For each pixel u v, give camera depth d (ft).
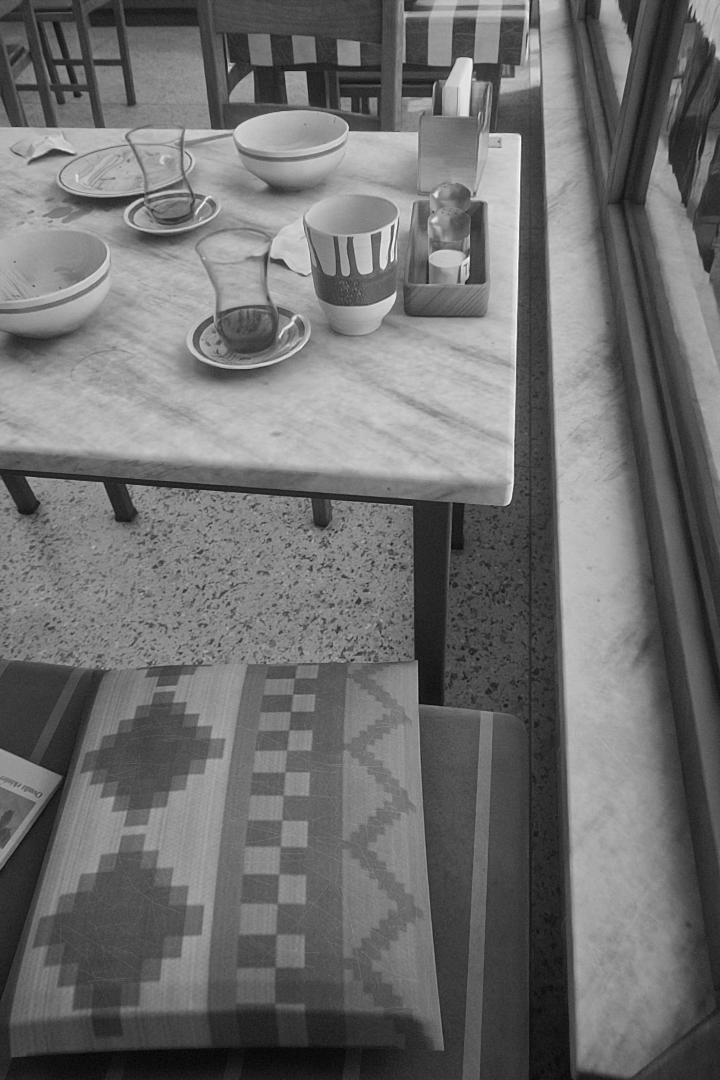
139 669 2.328
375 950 1.744
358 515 5.227
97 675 2.410
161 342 2.236
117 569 4.962
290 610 4.672
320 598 4.729
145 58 13.379
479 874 2.087
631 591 2.546
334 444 1.879
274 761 2.010
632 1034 1.680
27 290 2.377
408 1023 1.697
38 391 2.085
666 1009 1.710
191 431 1.936
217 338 2.195
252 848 1.852
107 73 12.826
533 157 9.565
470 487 1.783
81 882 1.841
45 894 1.855
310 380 2.073
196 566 4.954
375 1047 1.707
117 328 2.300
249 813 1.908
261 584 4.826
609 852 1.955
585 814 2.026
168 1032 1.704
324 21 4.401
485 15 4.748
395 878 1.859
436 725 2.408
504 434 1.881
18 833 2.188
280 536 5.115
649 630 2.432
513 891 2.059
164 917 1.767
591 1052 1.659
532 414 5.935
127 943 1.742
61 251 2.382
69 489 5.525
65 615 4.710
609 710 2.239
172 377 2.108
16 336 2.290
